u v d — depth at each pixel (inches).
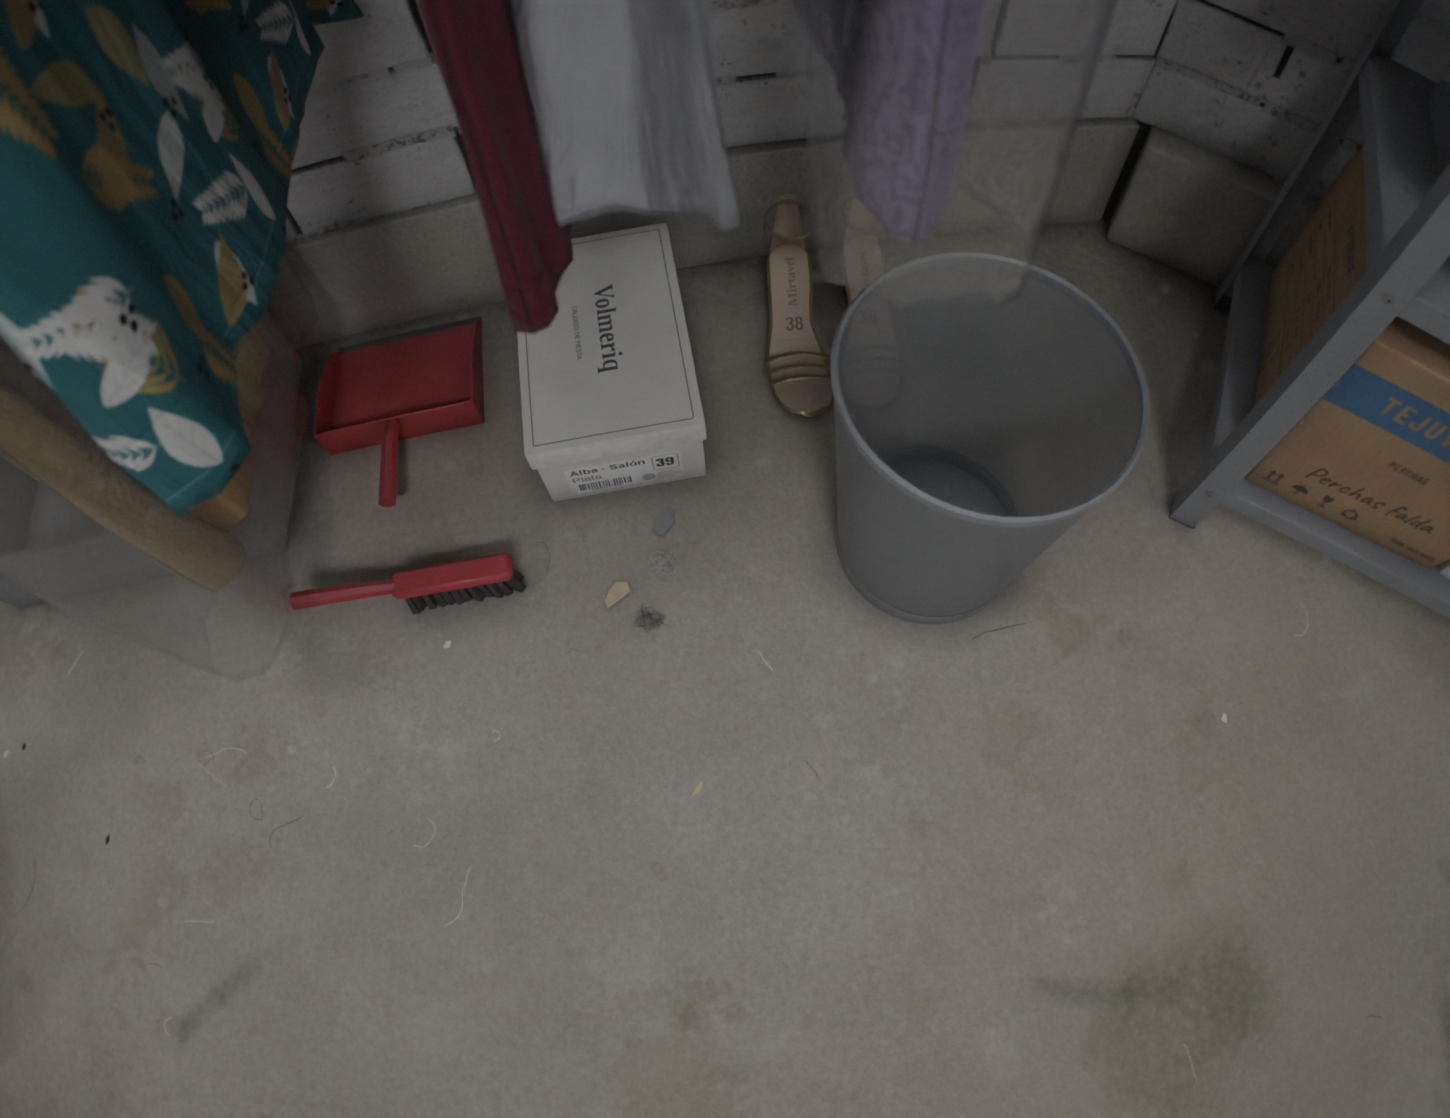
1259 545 38.50
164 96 16.10
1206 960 31.45
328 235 39.94
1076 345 30.13
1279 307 36.99
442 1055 32.28
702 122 14.55
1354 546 34.00
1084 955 32.15
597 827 35.77
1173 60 35.52
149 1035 32.70
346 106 33.37
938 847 34.46
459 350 45.77
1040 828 34.39
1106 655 37.05
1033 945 32.54
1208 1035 30.19
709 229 44.43
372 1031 32.75
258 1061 32.26
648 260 41.04
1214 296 44.56
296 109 24.36
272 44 22.36
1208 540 38.80
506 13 13.66
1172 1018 30.68
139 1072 31.99
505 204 15.84
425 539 41.59
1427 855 31.77
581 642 39.01
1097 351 29.24
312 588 41.00
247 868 35.74
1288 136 35.33
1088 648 37.24
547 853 35.45
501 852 35.57
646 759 36.77
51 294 13.15
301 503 42.97
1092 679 36.68
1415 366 24.88
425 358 45.76
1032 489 36.77
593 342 39.26
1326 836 32.82
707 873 34.74
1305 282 33.97
